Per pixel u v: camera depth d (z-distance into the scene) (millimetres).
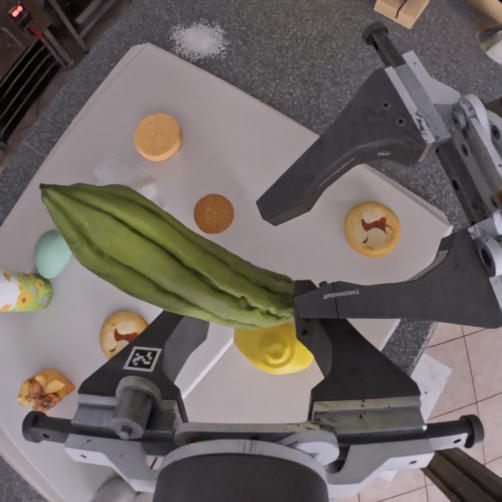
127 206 94
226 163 532
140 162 541
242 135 538
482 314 115
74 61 1631
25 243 532
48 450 473
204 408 474
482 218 124
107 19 1668
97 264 92
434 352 1292
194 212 516
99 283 512
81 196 87
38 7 1205
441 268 122
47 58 1544
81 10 1463
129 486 430
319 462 92
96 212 87
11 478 474
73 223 87
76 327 503
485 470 359
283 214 151
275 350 299
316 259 499
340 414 110
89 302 508
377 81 133
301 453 88
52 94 1603
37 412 116
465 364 1274
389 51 140
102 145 552
